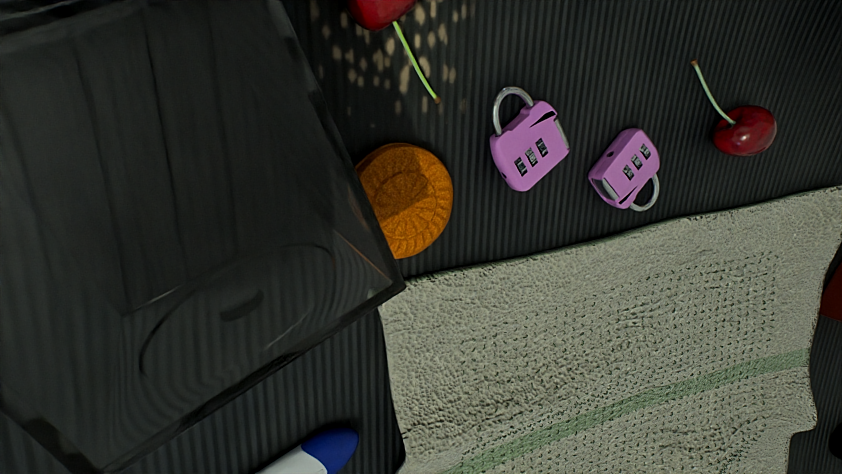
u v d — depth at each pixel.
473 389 0.240
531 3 0.203
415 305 0.215
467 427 0.232
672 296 0.288
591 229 0.253
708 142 0.269
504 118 0.213
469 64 0.199
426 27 0.187
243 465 0.208
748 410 0.344
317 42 0.173
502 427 0.239
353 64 0.180
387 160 0.182
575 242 0.251
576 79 0.223
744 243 0.297
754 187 0.294
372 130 0.190
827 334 0.367
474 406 0.237
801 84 0.282
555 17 0.209
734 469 0.363
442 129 0.202
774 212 0.299
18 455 0.173
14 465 0.173
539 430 0.272
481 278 0.226
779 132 0.288
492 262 0.230
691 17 0.239
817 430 0.397
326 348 0.209
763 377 0.344
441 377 0.232
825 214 0.310
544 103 0.207
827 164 0.312
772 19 0.259
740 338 0.325
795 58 0.274
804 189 0.312
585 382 0.262
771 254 0.311
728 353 0.325
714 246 0.288
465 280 0.222
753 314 0.323
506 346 0.246
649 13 0.228
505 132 0.204
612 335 0.274
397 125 0.193
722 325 0.314
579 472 0.298
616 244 0.252
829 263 0.328
